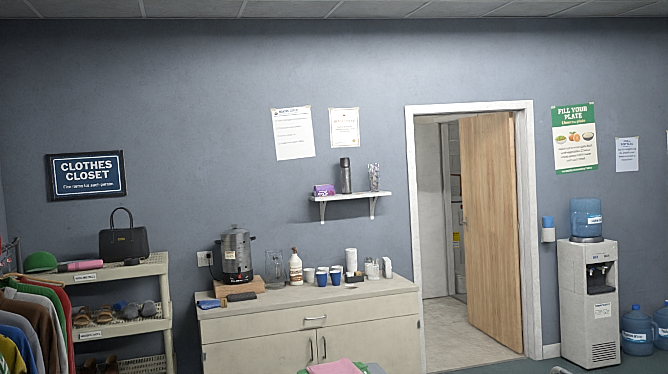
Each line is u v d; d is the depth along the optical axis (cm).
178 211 399.1
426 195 675.9
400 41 434.0
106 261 365.0
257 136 410.3
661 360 464.2
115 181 386.4
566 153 476.3
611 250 449.3
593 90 479.7
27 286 234.5
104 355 391.8
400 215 441.7
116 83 384.4
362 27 425.8
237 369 355.2
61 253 381.4
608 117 484.9
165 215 397.0
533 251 471.6
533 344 478.5
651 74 493.5
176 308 402.4
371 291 376.1
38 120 373.6
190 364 407.0
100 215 386.3
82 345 387.9
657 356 472.7
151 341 399.3
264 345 358.7
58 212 379.6
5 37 366.2
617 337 455.1
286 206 418.4
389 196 438.5
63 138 377.9
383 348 379.4
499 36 454.9
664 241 506.6
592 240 449.5
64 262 372.7
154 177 393.8
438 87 444.0
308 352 366.3
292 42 413.1
